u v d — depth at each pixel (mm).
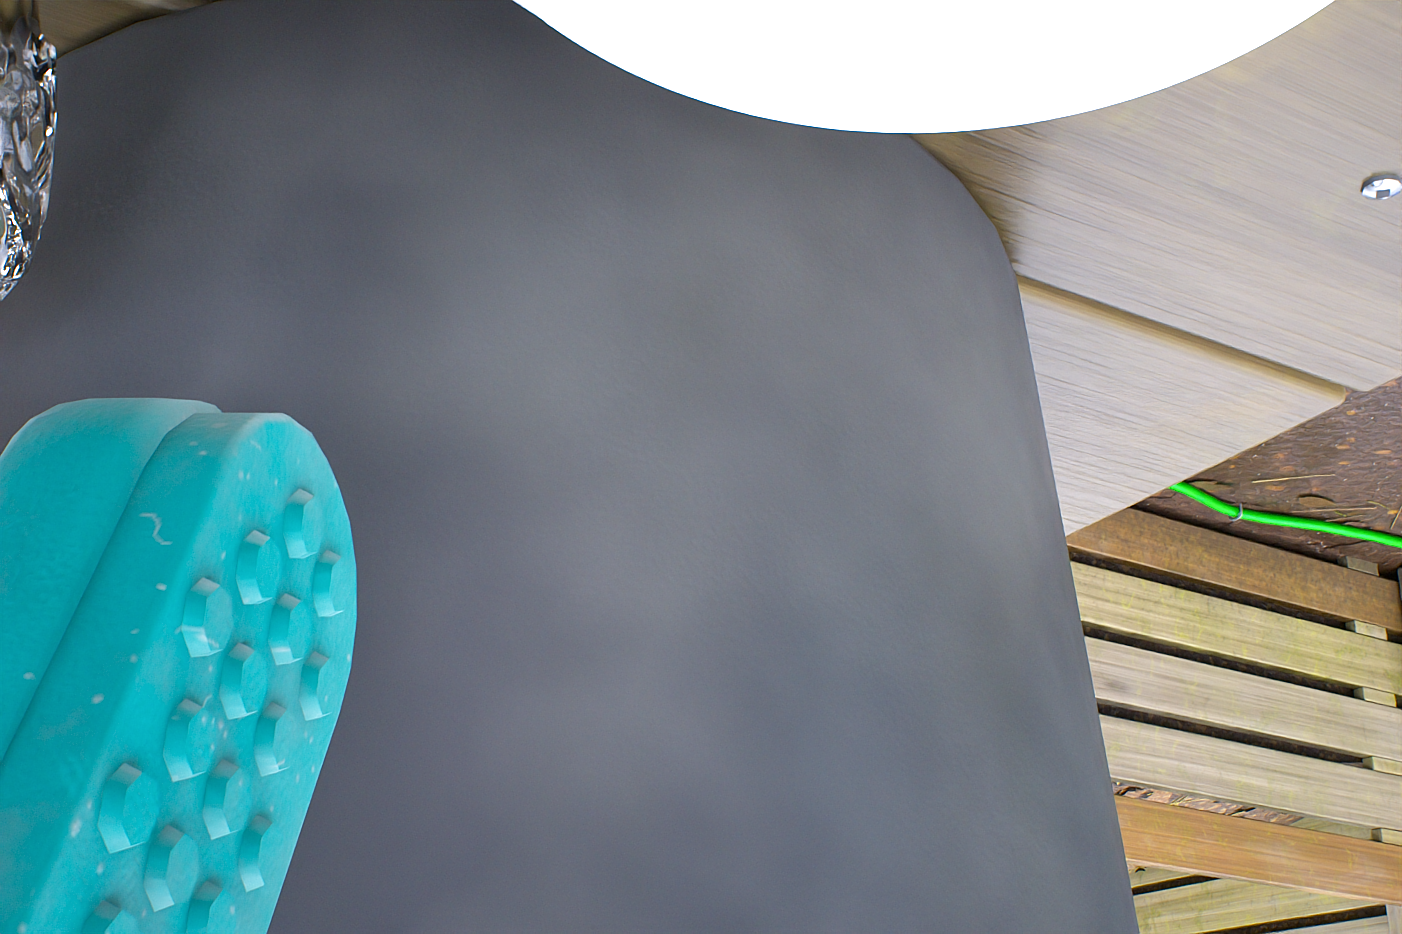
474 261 246
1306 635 2516
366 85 263
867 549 248
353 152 256
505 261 247
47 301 254
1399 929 2486
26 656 58
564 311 244
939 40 164
